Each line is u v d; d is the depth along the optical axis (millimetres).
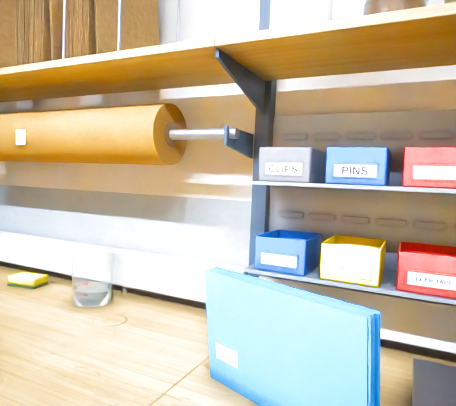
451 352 767
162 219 1165
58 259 1258
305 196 944
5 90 1194
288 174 793
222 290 640
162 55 788
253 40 687
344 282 752
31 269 1410
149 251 1190
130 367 718
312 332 520
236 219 1055
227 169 1064
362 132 882
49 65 919
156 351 788
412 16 573
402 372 742
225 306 640
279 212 967
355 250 740
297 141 950
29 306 1022
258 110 941
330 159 756
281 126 967
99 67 895
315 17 702
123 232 1234
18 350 768
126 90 1125
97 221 1283
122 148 925
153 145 880
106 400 610
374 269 725
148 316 984
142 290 1206
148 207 1187
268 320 575
